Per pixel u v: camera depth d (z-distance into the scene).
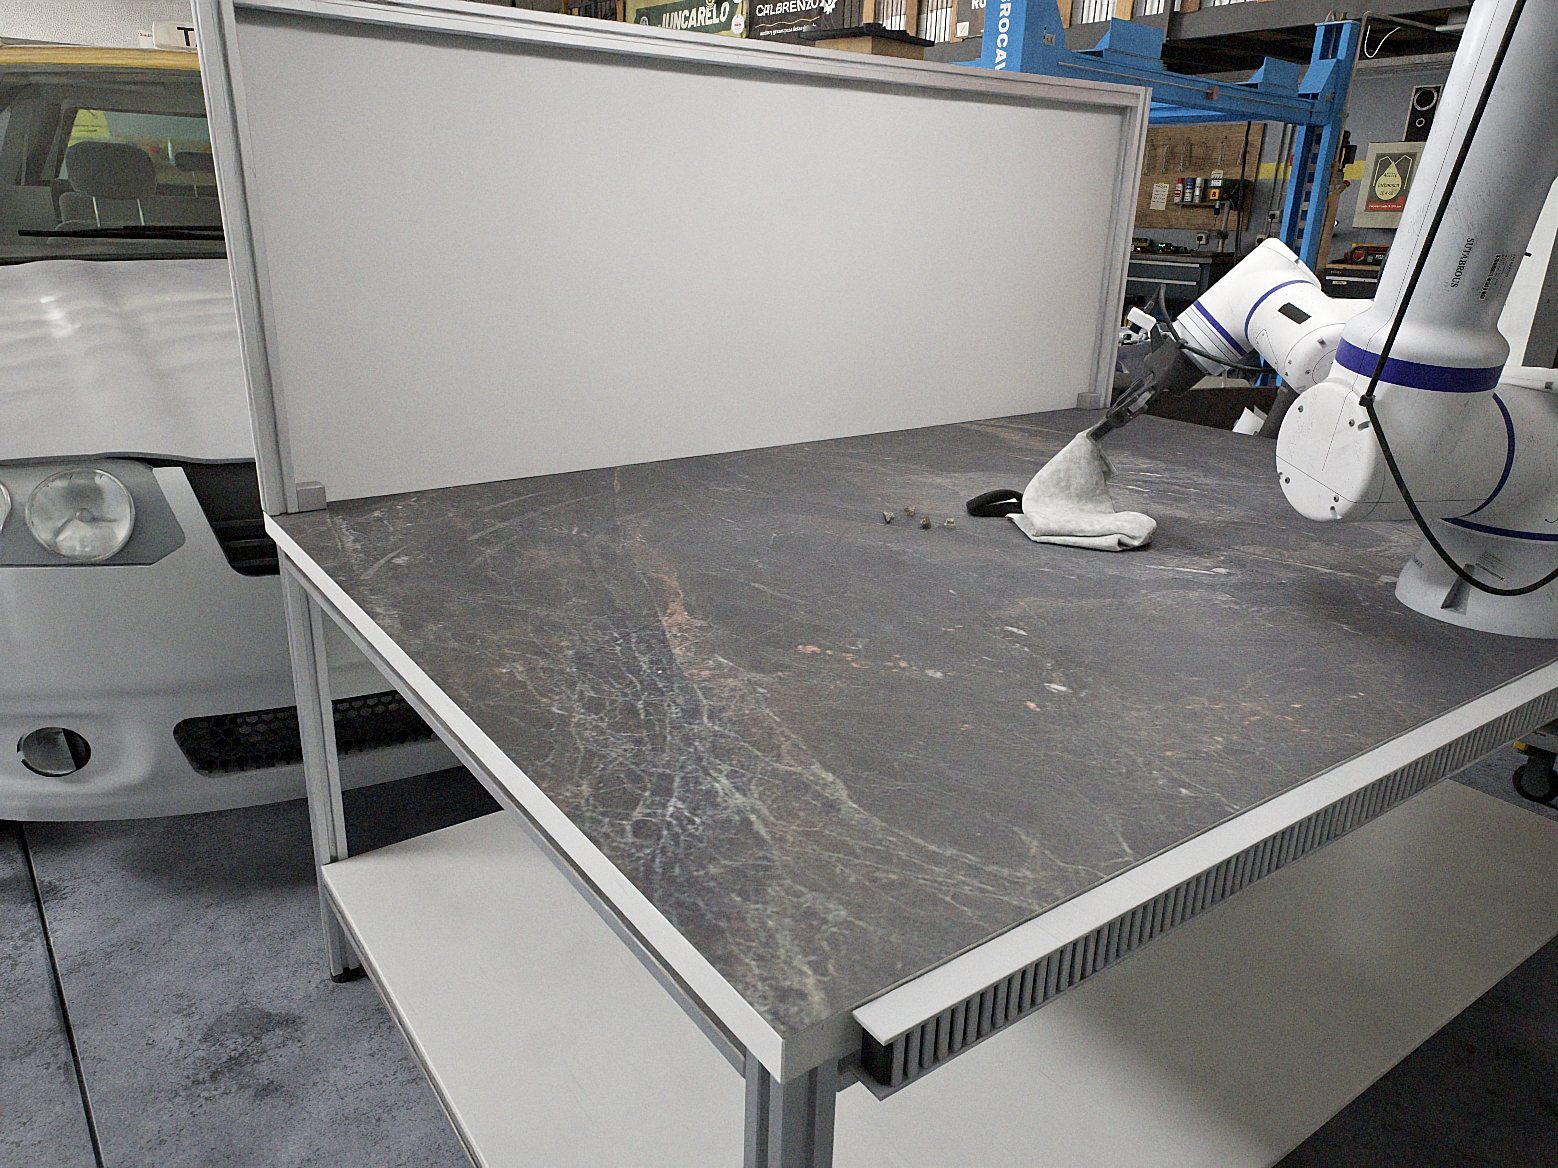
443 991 1.507
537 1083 1.358
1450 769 1.051
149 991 1.835
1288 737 1.016
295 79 1.498
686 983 0.764
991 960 0.709
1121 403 1.562
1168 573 1.461
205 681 1.807
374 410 1.677
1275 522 1.714
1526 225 1.099
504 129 1.676
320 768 1.731
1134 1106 1.352
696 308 1.957
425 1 1.529
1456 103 1.084
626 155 1.801
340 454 1.666
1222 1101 1.365
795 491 1.817
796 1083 0.667
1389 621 1.312
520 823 0.969
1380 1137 1.621
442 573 1.380
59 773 1.850
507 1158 1.254
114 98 4.209
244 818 2.330
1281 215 8.932
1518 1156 1.602
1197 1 7.102
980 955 0.713
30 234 2.453
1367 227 8.207
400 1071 1.680
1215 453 2.188
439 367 1.717
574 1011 1.476
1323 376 1.359
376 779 2.029
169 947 1.939
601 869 0.811
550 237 1.764
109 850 2.212
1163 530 1.655
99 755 1.841
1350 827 0.953
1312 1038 1.474
